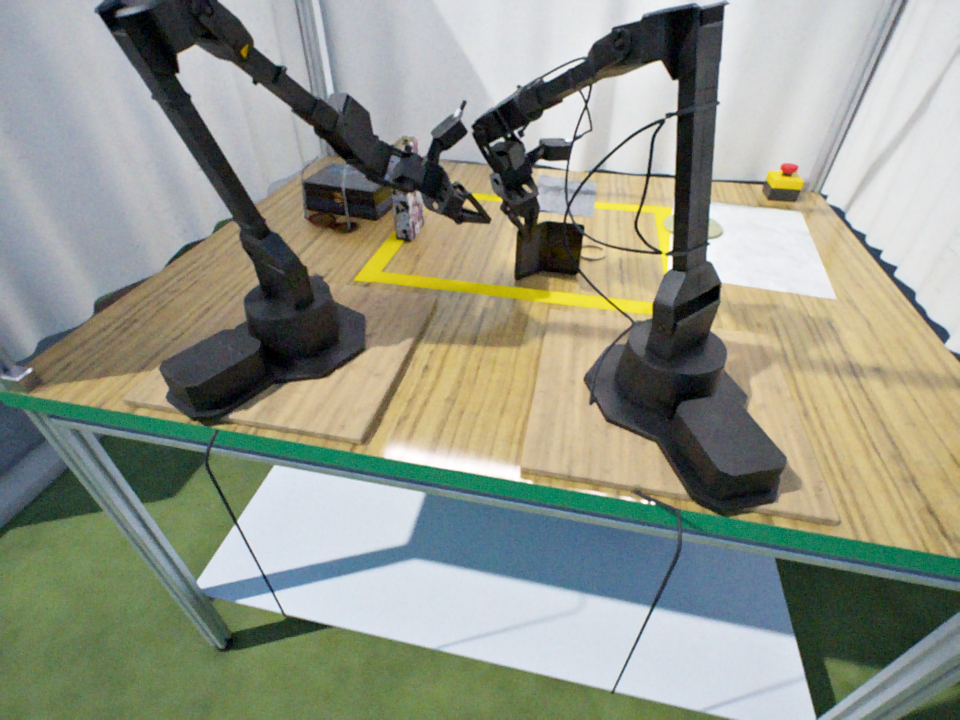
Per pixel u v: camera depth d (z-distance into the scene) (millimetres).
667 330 597
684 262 578
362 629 1129
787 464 606
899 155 1040
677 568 1243
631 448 625
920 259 934
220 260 1028
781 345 811
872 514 568
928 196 943
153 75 496
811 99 1246
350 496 1404
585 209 1231
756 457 545
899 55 1070
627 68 561
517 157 795
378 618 1147
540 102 658
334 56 1404
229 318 843
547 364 752
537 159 823
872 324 858
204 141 556
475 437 656
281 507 1375
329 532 1317
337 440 648
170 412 690
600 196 1302
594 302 908
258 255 683
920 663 719
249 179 1241
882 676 778
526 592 1195
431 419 681
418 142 1048
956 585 569
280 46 1299
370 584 1209
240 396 683
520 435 659
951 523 559
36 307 795
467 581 1215
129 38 470
